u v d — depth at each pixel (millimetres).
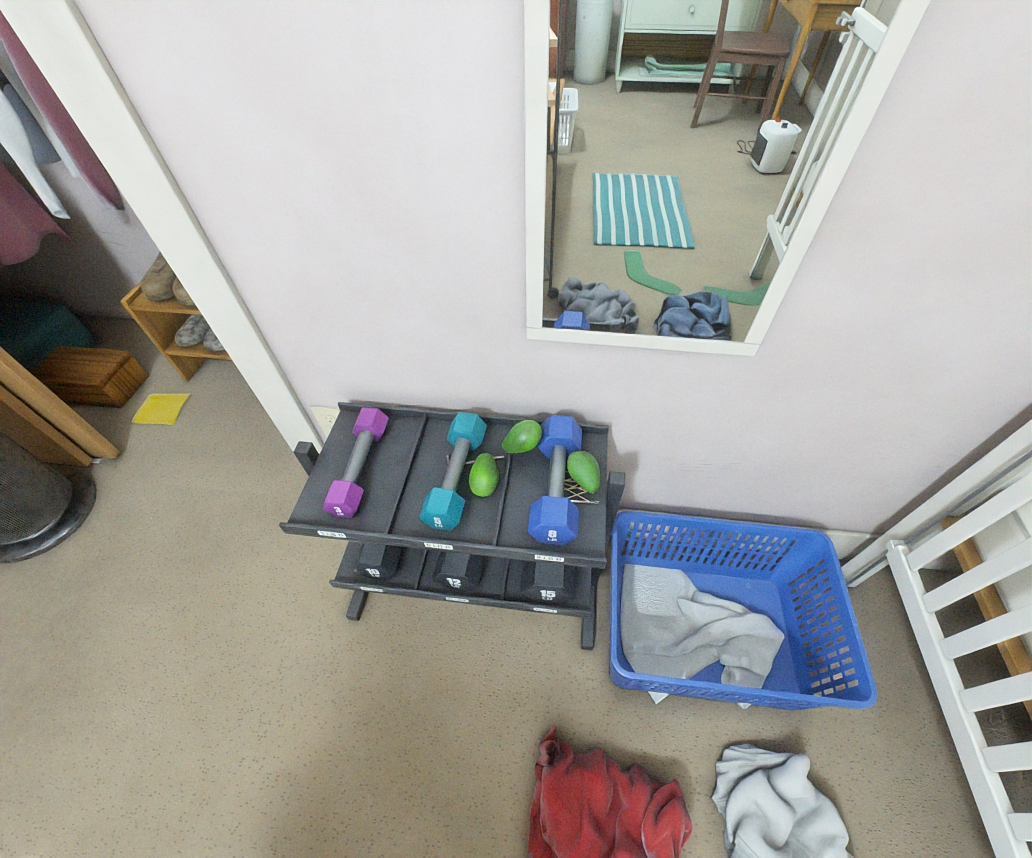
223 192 738
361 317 903
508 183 676
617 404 1006
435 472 966
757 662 1170
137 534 1452
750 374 898
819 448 1038
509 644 1251
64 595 1337
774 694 946
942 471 1049
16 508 1334
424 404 1082
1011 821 767
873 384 881
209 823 1030
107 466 1607
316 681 1199
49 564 1394
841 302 759
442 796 1056
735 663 1187
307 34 568
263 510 1500
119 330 2041
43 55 604
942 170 599
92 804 1051
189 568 1384
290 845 1007
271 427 1707
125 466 1606
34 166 921
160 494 1538
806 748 1107
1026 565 785
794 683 1188
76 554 1413
